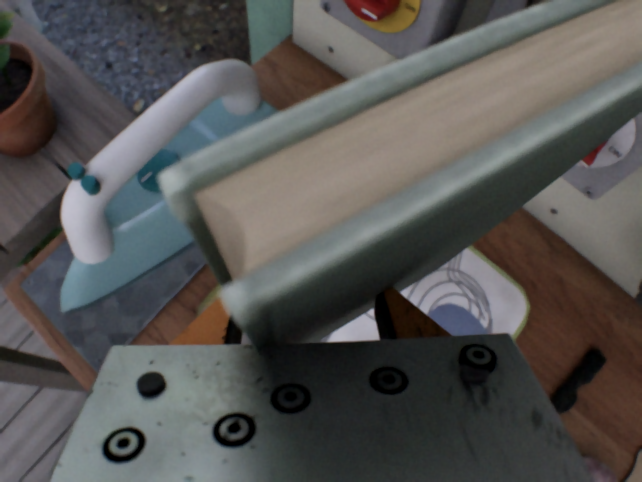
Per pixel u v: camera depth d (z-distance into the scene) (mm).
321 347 104
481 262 464
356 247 53
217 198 56
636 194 369
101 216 337
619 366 436
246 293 50
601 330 449
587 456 403
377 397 90
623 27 72
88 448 78
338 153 59
